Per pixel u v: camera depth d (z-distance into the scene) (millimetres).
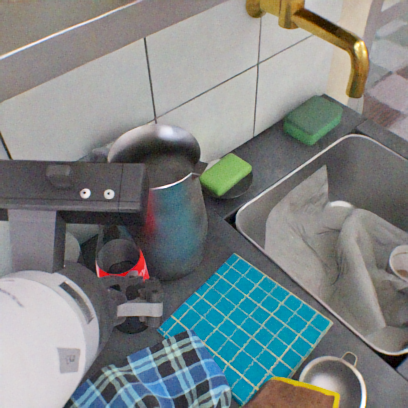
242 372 554
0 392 149
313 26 575
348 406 521
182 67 619
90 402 530
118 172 261
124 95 581
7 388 153
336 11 774
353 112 868
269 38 701
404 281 743
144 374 559
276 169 779
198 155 551
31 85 272
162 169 631
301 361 561
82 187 258
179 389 545
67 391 211
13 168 263
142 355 576
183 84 639
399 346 733
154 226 555
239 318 600
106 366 561
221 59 659
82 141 580
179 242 581
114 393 526
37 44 260
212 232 698
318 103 839
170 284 642
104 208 253
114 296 324
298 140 824
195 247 606
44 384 179
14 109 493
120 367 562
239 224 732
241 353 569
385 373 548
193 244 599
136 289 383
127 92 582
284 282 636
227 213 721
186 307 613
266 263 658
